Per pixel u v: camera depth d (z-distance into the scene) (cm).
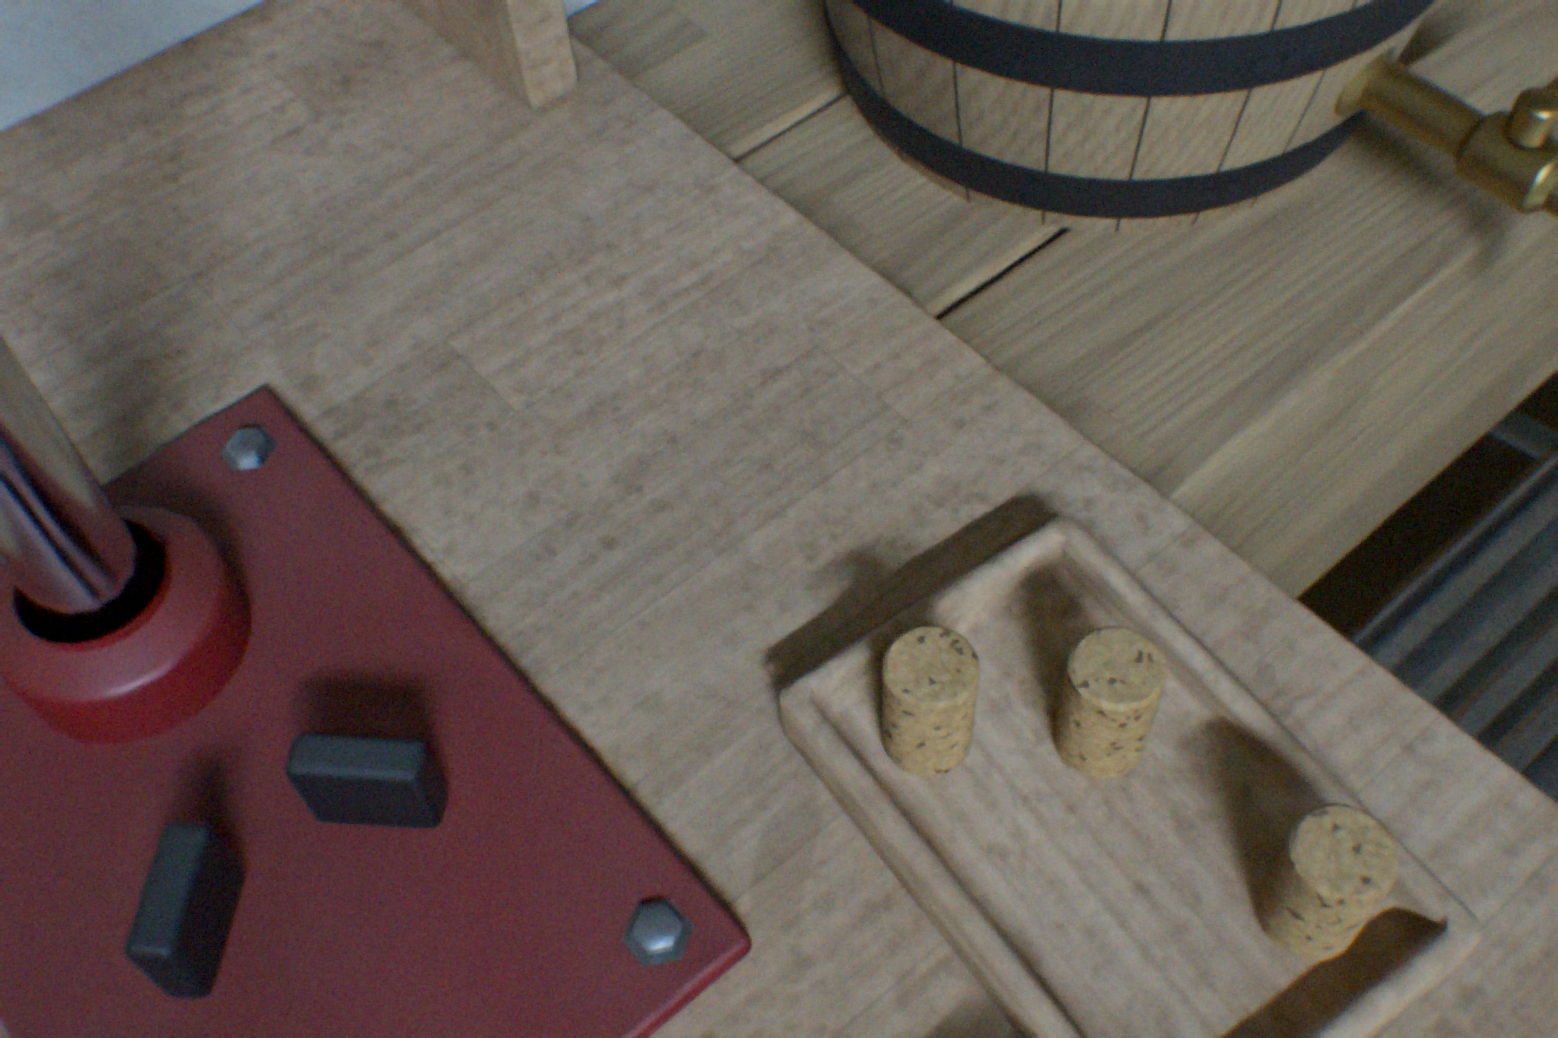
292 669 43.0
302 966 38.1
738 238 53.0
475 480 47.5
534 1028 36.9
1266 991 36.6
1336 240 62.7
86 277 53.3
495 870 39.3
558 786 40.5
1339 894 34.0
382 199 54.9
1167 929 37.6
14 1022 37.6
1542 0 70.8
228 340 51.3
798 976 38.2
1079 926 37.7
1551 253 79.6
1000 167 61.0
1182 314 60.8
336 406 49.5
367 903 38.9
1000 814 39.5
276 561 45.1
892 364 49.4
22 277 53.5
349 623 43.8
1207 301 61.1
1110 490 46.2
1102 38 53.5
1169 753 40.3
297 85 58.8
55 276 53.4
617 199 54.4
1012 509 46.0
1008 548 42.9
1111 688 37.2
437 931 38.4
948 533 45.6
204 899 36.9
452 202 54.7
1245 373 58.9
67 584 38.8
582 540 46.0
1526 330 86.2
